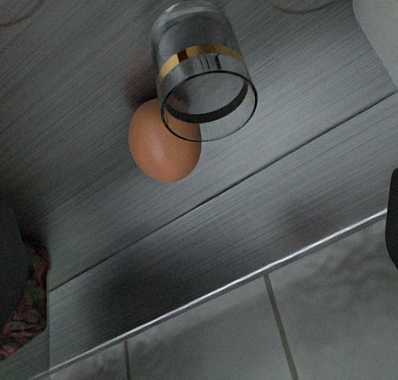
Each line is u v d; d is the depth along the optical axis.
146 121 0.276
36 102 0.283
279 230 0.352
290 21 0.270
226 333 0.369
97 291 0.447
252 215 0.372
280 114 0.334
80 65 0.267
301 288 0.345
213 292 0.369
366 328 0.308
